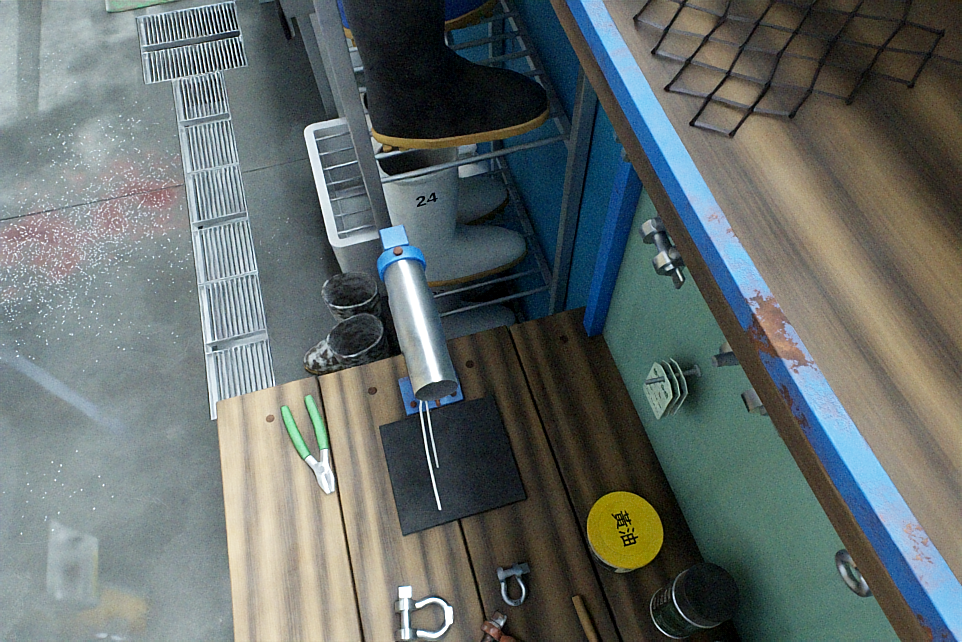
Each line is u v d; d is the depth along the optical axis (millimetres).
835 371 296
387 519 1064
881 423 285
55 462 1995
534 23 1210
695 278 340
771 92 377
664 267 638
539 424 1131
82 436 2030
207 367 2126
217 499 1922
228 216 2423
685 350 867
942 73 377
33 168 2539
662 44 399
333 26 779
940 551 261
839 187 344
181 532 1883
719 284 317
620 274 1030
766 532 791
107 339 2185
